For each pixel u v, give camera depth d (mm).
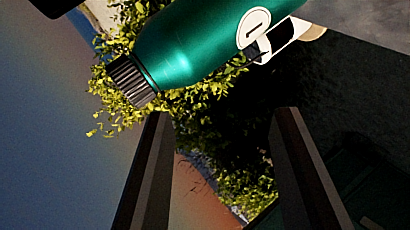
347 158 1383
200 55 183
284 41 464
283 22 447
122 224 56
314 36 500
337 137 1636
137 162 71
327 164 1398
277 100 1744
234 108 1687
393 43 188
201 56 184
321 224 53
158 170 73
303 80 1541
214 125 1776
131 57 188
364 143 1370
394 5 170
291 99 1843
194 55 180
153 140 78
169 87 202
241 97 2218
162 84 194
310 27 493
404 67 909
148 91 190
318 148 1993
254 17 191
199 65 188
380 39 195
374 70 1034
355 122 1370
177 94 1405
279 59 1620
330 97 1417
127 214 58
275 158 87
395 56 911
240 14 185
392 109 1087
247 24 191
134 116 1457
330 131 1662
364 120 1295
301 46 1340
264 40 435
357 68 1106
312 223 54
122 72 179
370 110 1208
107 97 1581
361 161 1341
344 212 54
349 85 1220
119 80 179
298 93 1698
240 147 2365
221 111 2479
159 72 184
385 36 190
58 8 107
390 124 1155
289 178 71
